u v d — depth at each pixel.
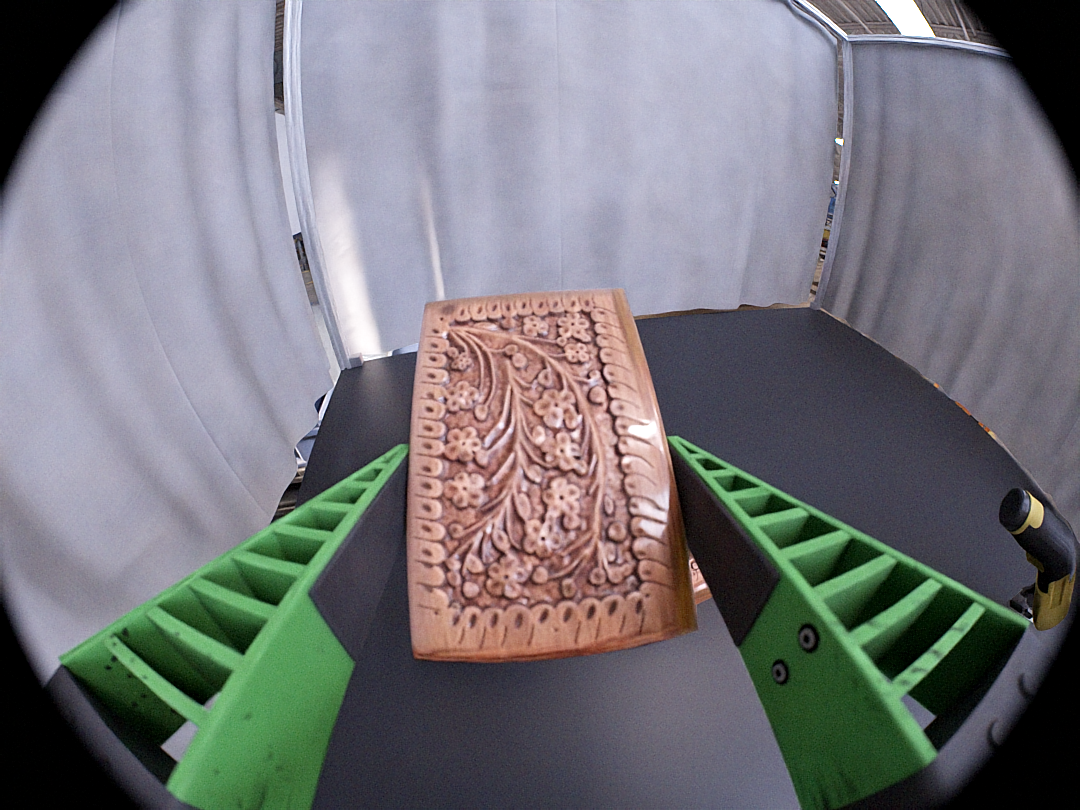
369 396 0.439
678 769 0.111
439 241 0.473
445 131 0.373
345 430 0.380
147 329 0.129
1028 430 0.181
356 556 0.054
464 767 0.120
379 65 0.294
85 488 0.062
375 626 0.197
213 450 0.199
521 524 0.077
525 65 0.340
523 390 0.094
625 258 0.561
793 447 0.334
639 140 0.441
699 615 0.201
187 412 0.172
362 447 0.356
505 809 0.097
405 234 0.461
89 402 0.071
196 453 0.176
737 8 0.286
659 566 0.071
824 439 0.339
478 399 0.092
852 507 0.252
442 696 0.160
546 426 0.089
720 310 0.799
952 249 0.319
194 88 0.107
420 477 0.081
